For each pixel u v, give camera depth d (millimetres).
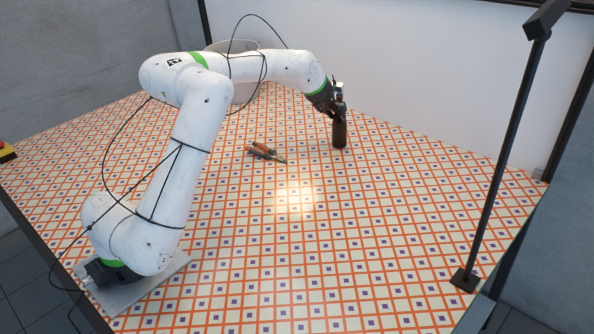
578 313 1735
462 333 1643
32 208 1447
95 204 1029
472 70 1371
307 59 1241
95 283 1111
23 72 2372
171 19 2915
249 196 1413
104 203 1026
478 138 1480
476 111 1434
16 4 2223
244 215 1337
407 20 1447
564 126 1228
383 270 1117
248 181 1481
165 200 921
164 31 2911
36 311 2165
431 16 1379
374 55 1620
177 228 947
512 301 1961
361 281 1093
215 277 1140
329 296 1063
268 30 1983
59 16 2395
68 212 1415
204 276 1146
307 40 1834
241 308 1053
